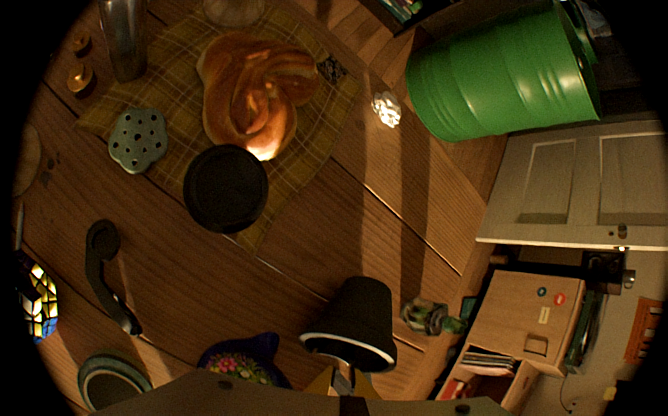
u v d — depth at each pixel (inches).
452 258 19.34
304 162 13.76
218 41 10.15
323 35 14.23
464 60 43.91
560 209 52.51
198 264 11.35
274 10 12.64
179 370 10.58
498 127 49.27
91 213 8.82
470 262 67.45
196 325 11.18
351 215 15.17
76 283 8.29
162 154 9.89
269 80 10.87
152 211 10.33
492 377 64.62
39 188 7.24
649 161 35.94
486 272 71.60
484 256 70.80
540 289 53.81
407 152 17.14
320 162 14.17
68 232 8.18
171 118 10.54
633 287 45.94
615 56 65.48
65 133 7.87
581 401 41.73
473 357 57.96
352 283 13.30
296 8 13.34
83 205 8.60
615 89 66.70
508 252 76.56
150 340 10.01
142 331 8.90
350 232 15.15
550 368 44.63
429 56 51.20
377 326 11.49
